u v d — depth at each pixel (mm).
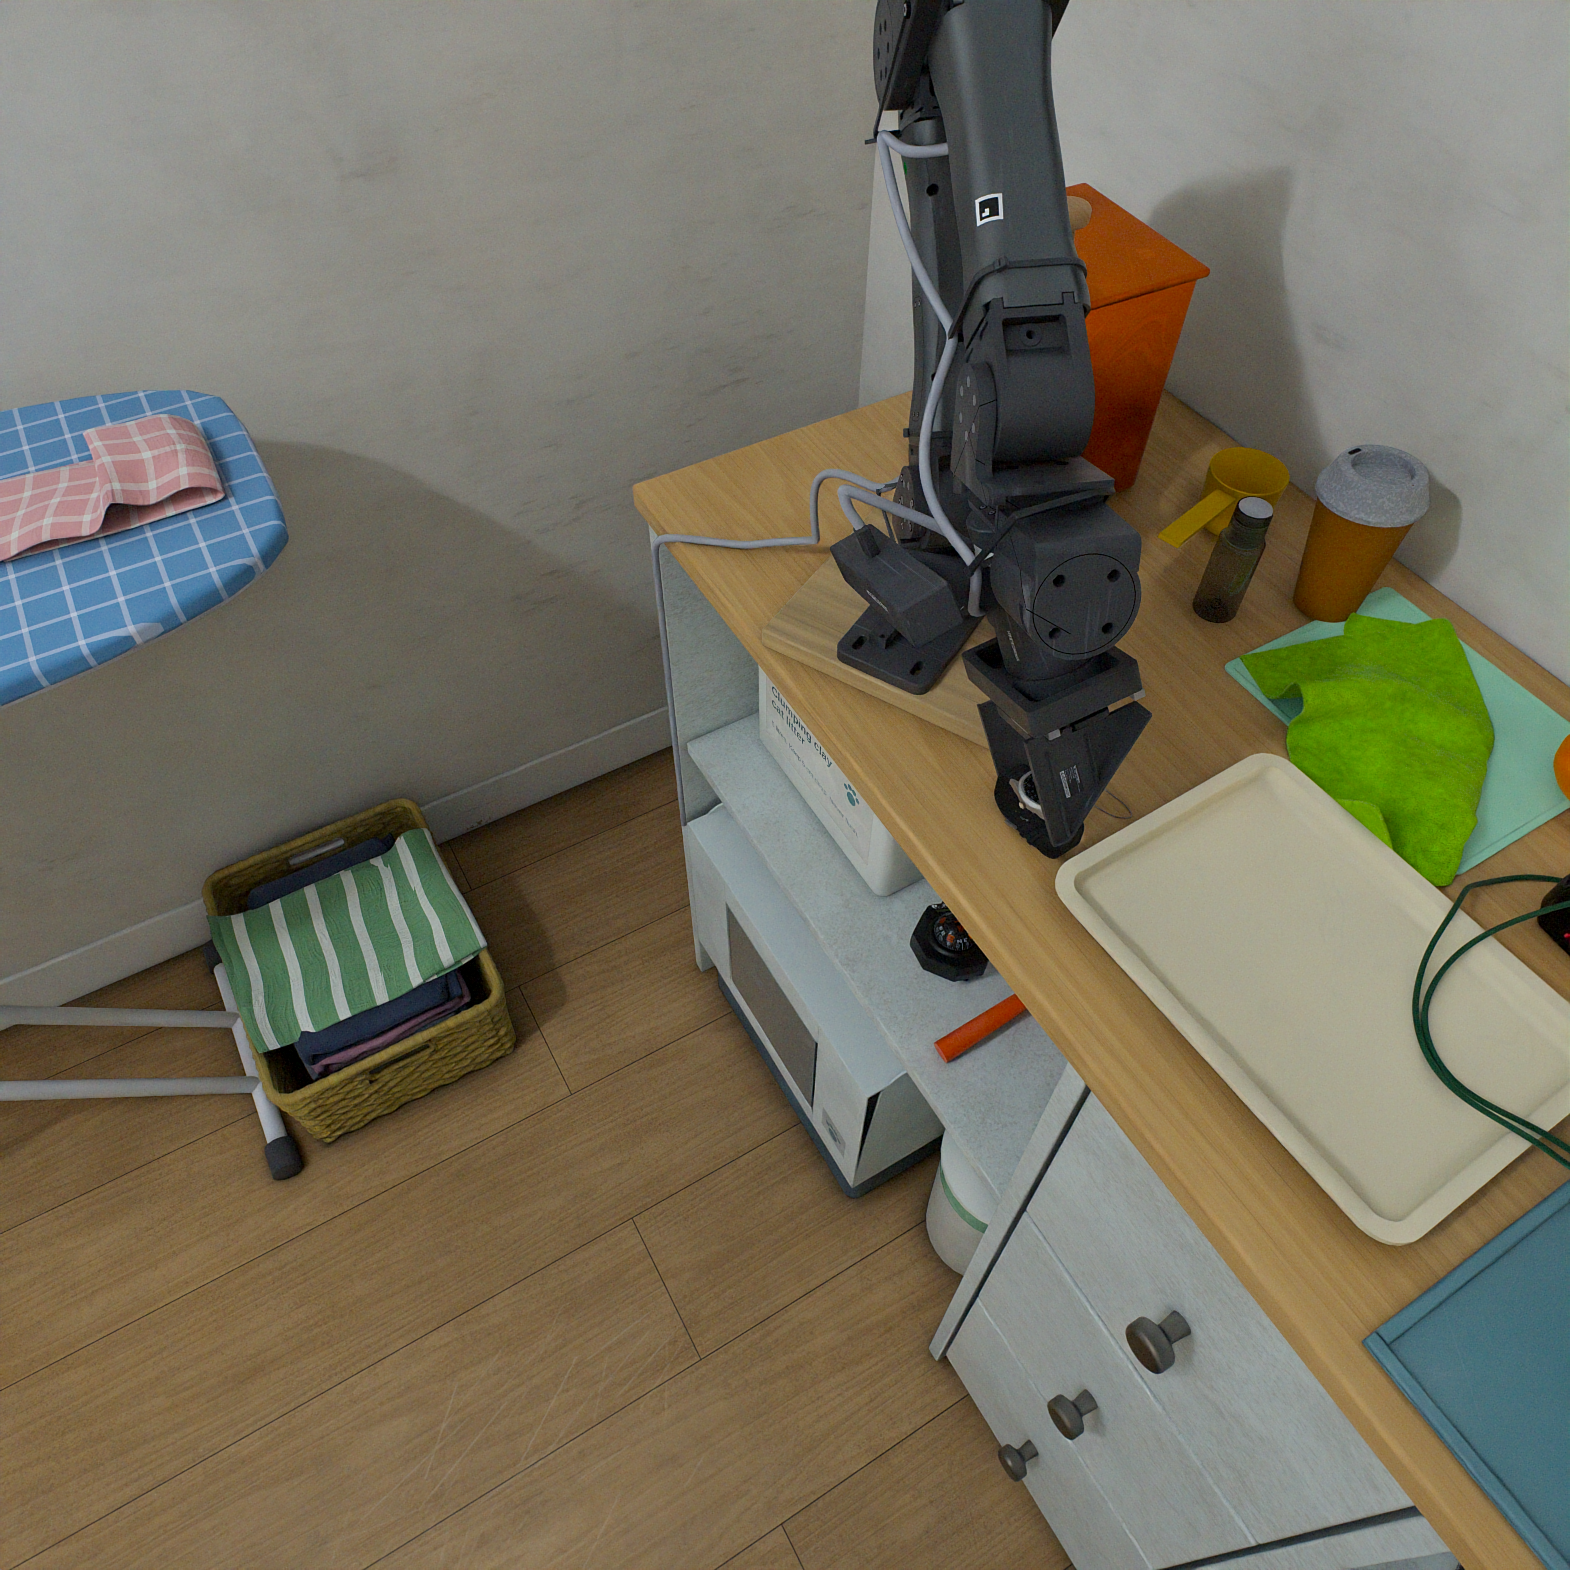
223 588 883
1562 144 716
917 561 617
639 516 1545
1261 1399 665
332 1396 1315
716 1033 1600
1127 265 833
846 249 1415
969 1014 1054
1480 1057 660
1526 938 714
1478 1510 526
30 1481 1260
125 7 903
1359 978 691
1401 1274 590
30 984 1557
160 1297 1379
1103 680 651
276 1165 1444
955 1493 1263
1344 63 815
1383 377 886
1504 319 789
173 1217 1437
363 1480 1264
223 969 1619
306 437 1226
